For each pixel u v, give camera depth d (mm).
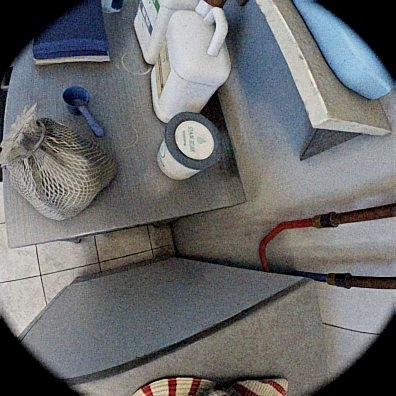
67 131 312
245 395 236
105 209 439
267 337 291
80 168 308
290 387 288
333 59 199
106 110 488
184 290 479
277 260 558
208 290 441
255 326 287
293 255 506
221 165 600
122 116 502
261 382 258
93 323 368
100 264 1165
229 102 644
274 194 536
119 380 199
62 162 288
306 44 202
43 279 1019
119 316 387
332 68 208
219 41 343
